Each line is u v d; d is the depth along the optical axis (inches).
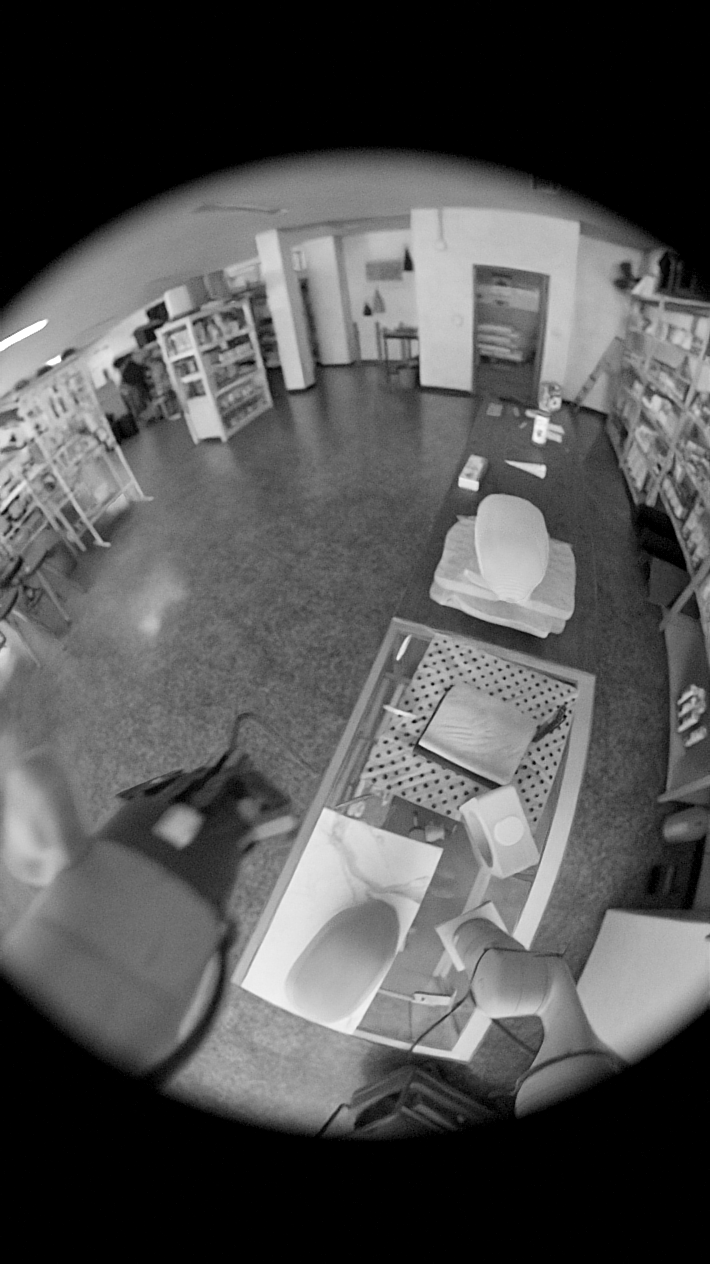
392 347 196.48
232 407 141.81
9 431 55.56
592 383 137.23
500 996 8.64
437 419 137.96
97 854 3.47
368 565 89.61
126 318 187.17
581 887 45.27
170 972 2.52
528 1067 23.90
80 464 88.02
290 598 86.11
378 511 101.31
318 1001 14.37
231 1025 33.53
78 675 80.14
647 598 72.30
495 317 196.28
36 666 84.17
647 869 43.43
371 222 90.04
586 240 62.45
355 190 47.14
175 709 72.42
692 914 25.78
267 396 160.46
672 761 50.94
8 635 95.91
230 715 70.86
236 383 135.19
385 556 90.84
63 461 229.95
